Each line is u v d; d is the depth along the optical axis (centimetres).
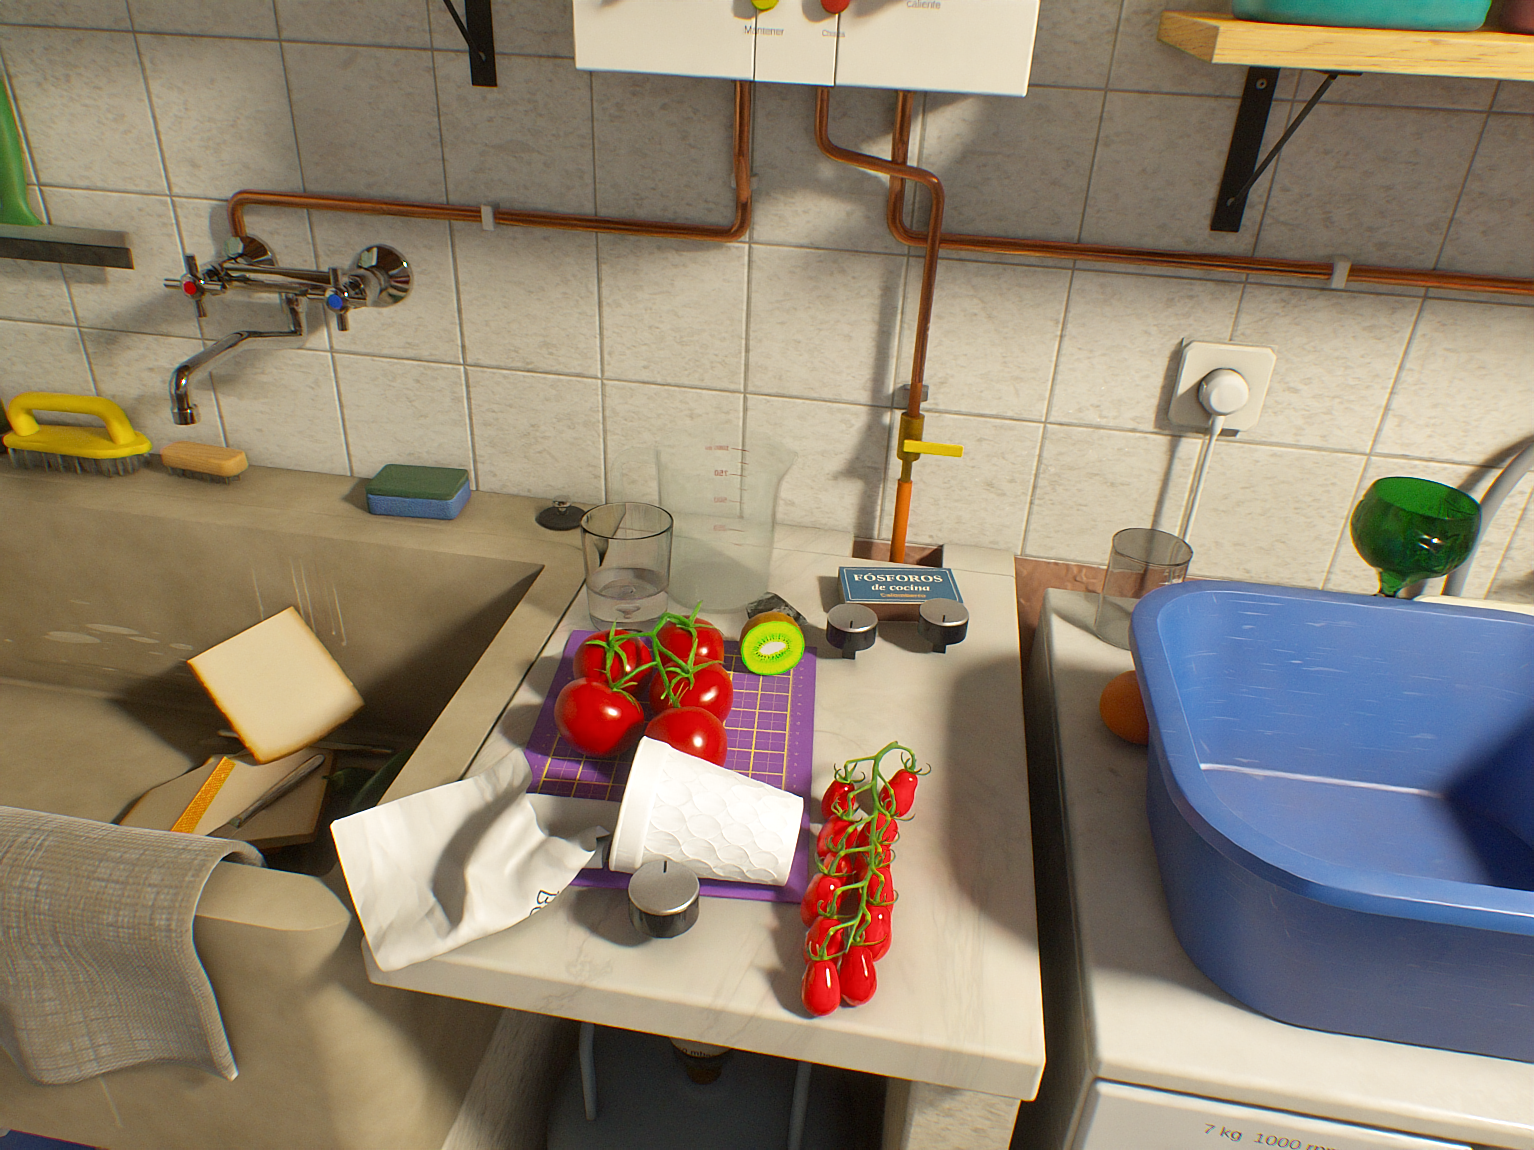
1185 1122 64.2
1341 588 110.5
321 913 68.7
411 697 120.0
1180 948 70.2
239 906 68.9
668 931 65.1
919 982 65.9
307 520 114.1
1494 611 79.5
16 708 125.4
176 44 104.0
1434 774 83.3
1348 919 58.4
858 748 85.0
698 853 68.2
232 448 125.7
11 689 128.4
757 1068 103.2
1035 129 94.6
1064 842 81.5
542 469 119.9
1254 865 57.1
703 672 82.4
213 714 125.8
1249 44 68.2
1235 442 105.0
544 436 117.8
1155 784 76.7
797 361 108.7
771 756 83.3
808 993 62.6
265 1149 80.8
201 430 125.2
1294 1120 62.9
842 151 94.5
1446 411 100.2
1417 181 91.5
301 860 106.7
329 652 118.9
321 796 107.5
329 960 69.4
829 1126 100.7
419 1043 79.0
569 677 91.2
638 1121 98.4
